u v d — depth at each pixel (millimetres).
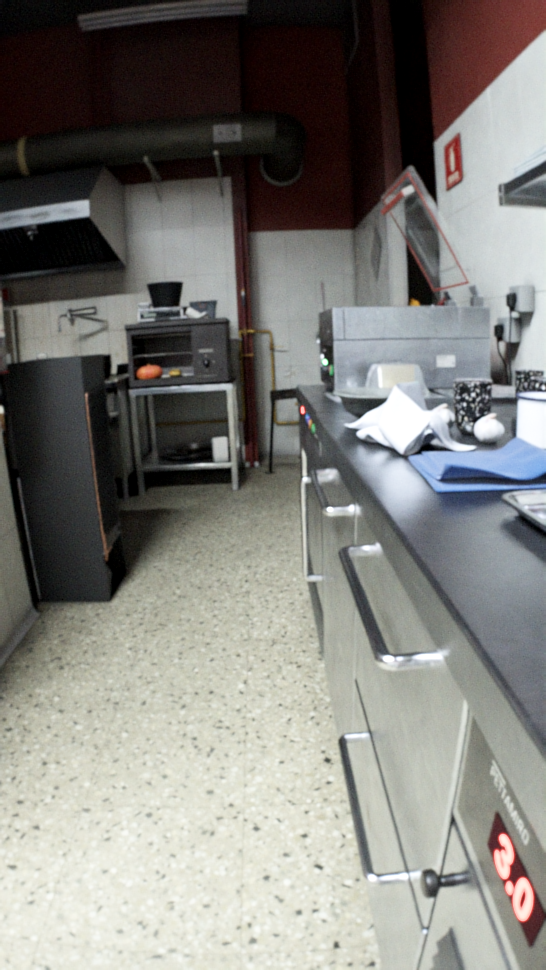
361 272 4445
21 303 4301
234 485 3972
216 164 3788
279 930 876
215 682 1736
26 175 3608
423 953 443
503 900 278
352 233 4621
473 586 405
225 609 2234
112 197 3786
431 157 4462
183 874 1014
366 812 816
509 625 345
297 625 2083
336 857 1050
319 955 815
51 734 1468
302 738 1454
